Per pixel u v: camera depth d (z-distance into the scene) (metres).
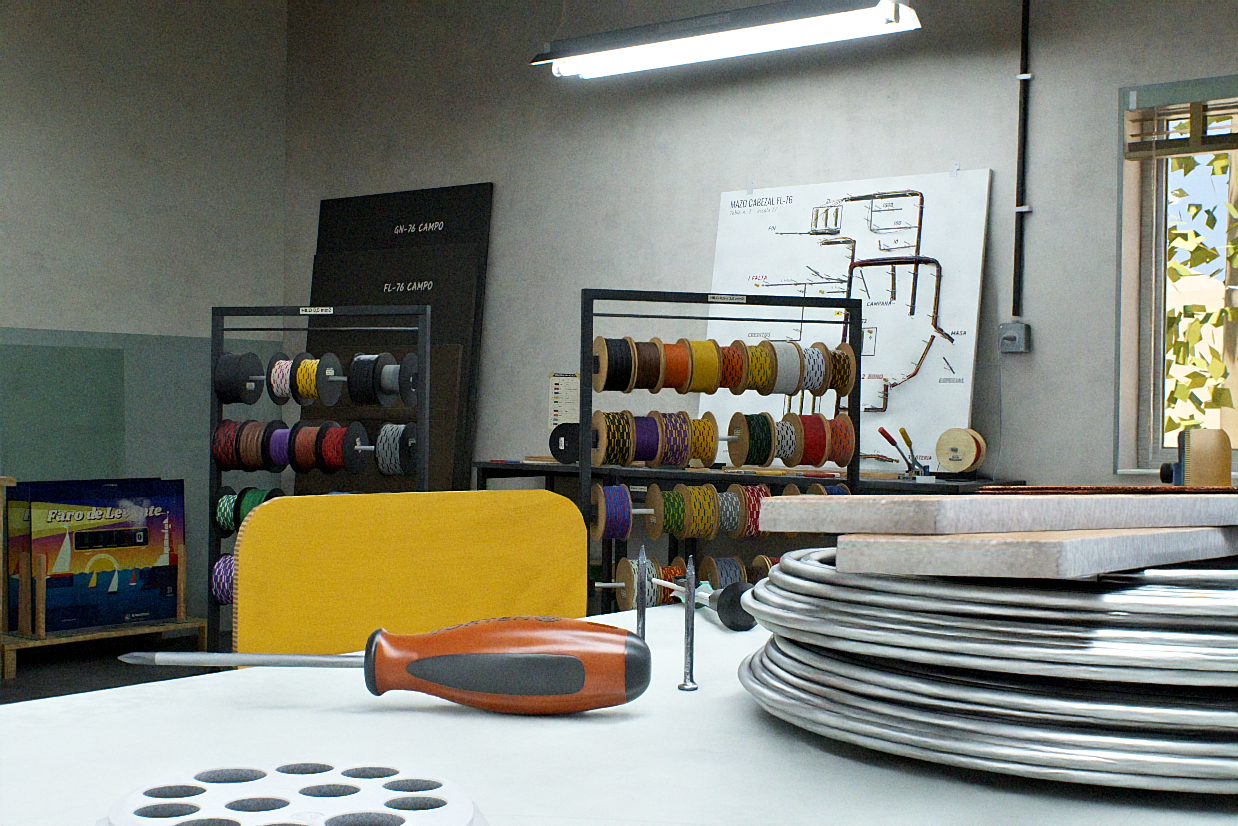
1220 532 0.406
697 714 0.424
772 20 4.448
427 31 6.381
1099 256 4.618
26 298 5.969
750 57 5.394
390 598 1.344
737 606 0.578
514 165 6.076
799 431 3.902
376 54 6.569
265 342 6.858
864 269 5.035
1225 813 0.327
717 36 4.742
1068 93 4.682
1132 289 4.647
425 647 0.418
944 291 4.844
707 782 0.347
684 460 3.842
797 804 0.329
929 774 0.358
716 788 0.342
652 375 3.801
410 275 6.331
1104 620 0.330
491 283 6.147
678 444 3.810
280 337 6.923
